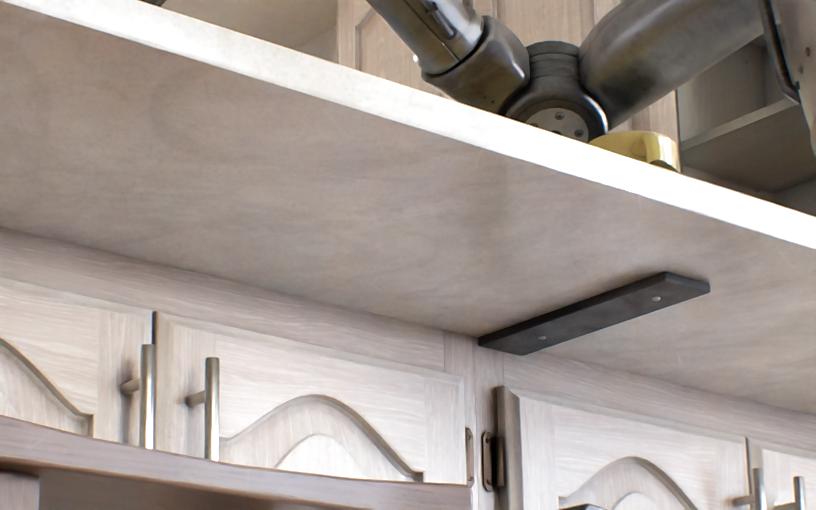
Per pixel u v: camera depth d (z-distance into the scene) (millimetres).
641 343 2082
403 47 4190
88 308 1737
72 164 1602
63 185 1643
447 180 1651
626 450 2113
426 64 1946
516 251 1813
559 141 1641
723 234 1783
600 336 2056
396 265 1842
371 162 1611
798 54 1544
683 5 1906
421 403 1950
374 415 1909
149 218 1717
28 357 1688
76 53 1414
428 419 1950
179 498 1413
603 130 1970
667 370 2175
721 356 2131
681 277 1880
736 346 2098
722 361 2148
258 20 4953
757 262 1855
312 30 5011
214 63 1436
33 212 1699
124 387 1733
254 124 1536
